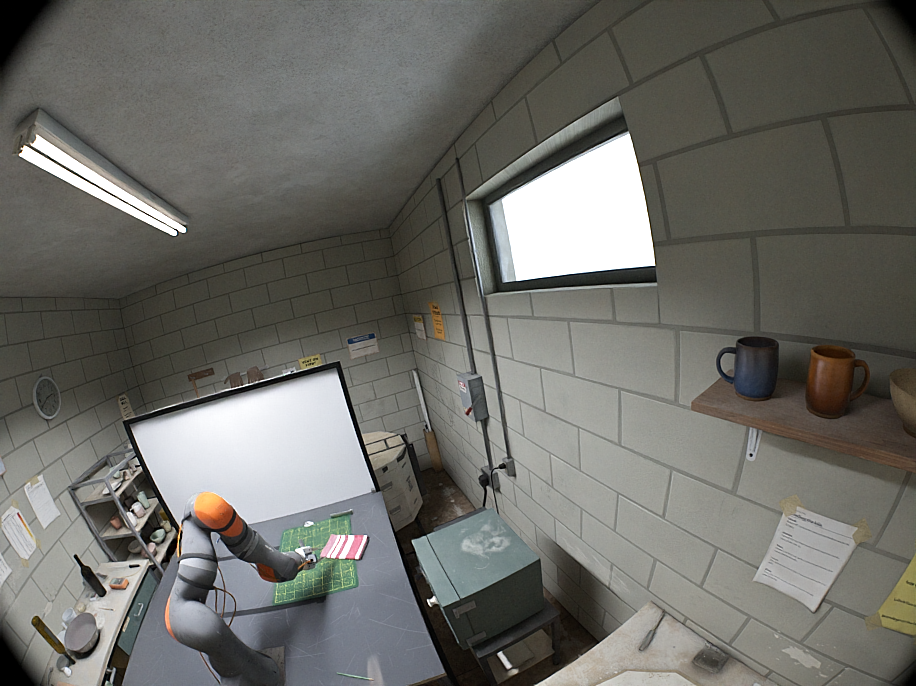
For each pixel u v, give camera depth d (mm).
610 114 675
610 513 1006
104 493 984
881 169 145
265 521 1580
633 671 575
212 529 731
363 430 3123
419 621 919
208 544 696
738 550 527
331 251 2780
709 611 592
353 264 2889
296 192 1471
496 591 895
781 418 321
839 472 305
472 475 2475
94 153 374
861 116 134
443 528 1199
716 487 599
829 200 261
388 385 3187
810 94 202
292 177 1273
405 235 2496
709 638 572
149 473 1232
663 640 653
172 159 685
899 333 187
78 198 480
